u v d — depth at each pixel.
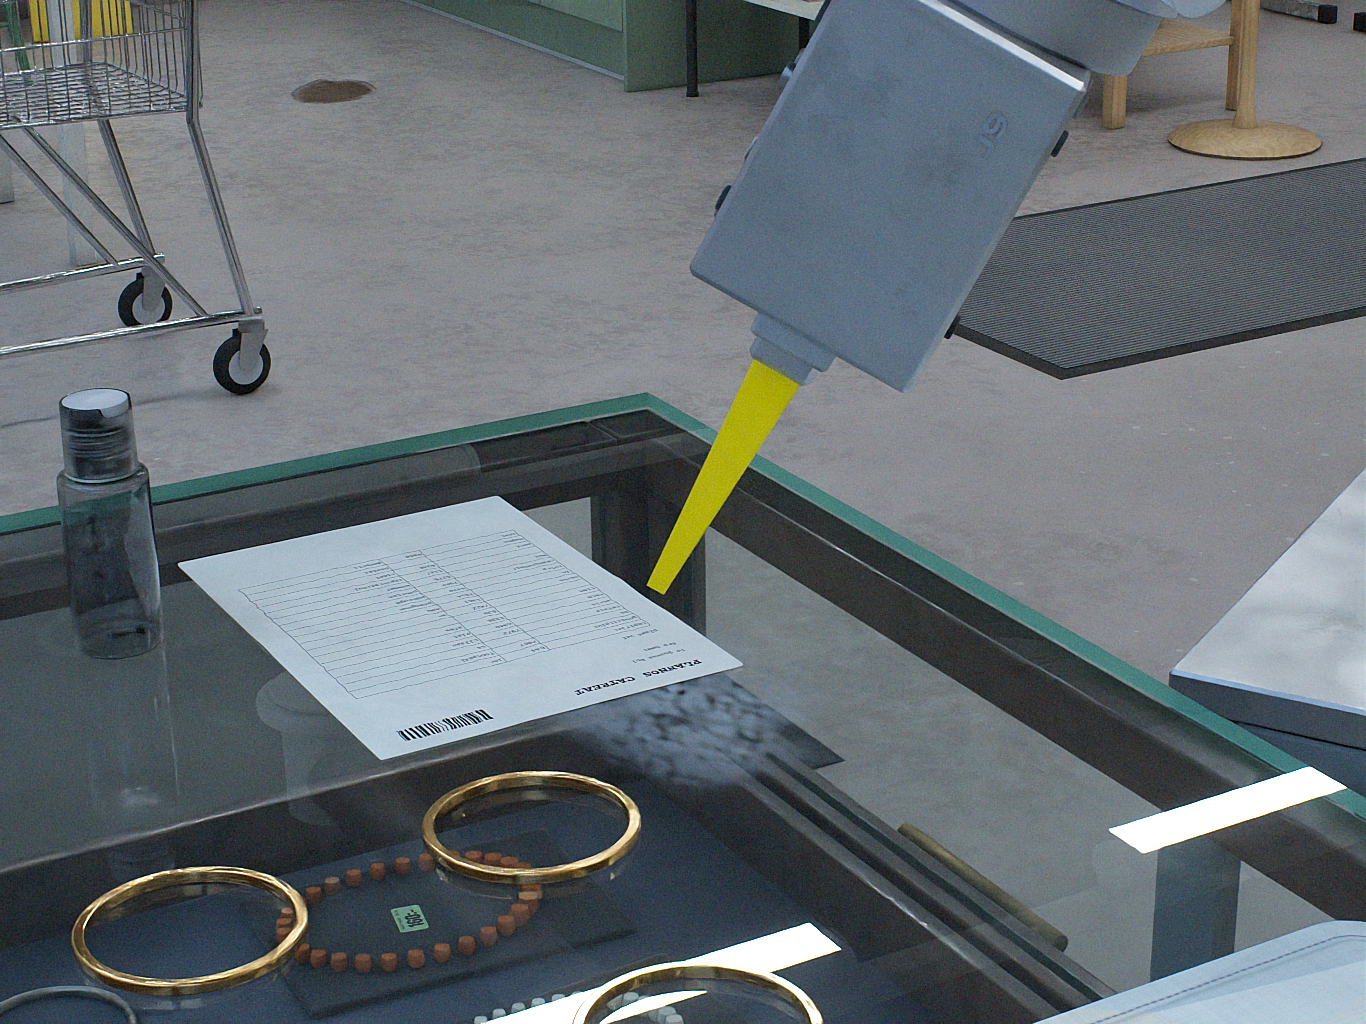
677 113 6.199
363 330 4.556
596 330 4.535
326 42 7.132
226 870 0.803
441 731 0.902
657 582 0.604
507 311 4.653
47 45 3.874
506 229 5.197
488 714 0.914
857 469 3.852
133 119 6.232
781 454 3.919
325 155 5.837
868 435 3.995
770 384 0.576
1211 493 3.737
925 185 0.526
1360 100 6.249
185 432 4.054
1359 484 1.159
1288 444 3.930
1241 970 0.741
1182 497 3.724
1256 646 0.995
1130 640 3.252
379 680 0.943
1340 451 3.898
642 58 6.424
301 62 6.868
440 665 0.955
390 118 6.194
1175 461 3.866
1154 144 5.829
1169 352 4.366
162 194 5.517
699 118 6.143
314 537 1.078
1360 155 5.708
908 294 0.534
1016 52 0.514
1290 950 0.751
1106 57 0.533
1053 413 4.081
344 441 4.003
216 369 4.187
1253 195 5.359
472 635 0.980
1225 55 6.791
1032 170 0.521
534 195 5.458
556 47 6.884
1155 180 5.511
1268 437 3.962
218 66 6.836
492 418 4.096
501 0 7.131
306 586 1.028
